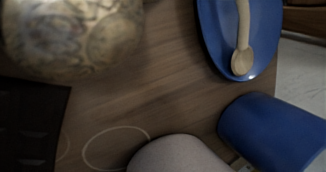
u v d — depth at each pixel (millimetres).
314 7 176
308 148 120
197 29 141
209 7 128
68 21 55
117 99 139
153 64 139
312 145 120
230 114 183
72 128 134
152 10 122
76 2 54
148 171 140
